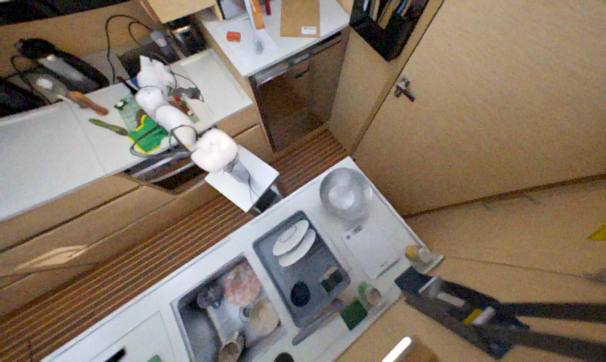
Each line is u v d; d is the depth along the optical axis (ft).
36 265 4.263
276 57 3.340
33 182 3.247
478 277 2.073
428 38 2.802
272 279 2.693
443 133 3.362
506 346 1.407
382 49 3.219
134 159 3.351
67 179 3.270
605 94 2.006
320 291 2.747
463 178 3.535
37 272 4.480
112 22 4.140
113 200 3.983
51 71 3.560
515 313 1.387
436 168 3.896
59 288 5.398
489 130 2.800
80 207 3.598
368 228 2.998
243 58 3.313
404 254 2.943
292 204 3.154
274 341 2.610
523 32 2.141
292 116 4.941
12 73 4.084
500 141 2.773
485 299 1.618
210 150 1.609
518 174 2.836
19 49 3.388
